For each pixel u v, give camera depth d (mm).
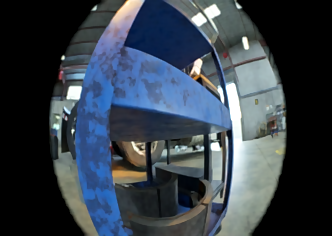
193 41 358
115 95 73
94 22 2513
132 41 331
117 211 55
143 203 295
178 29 299
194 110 144
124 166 2273
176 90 123
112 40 65
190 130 256
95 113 56
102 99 61
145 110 93
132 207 284
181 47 404
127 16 75
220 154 3085
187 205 481
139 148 2056
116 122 125
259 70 4186
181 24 272
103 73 61
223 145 696
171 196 373
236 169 1176
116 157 3866
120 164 2466
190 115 136
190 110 138
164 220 156
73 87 6551
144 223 140
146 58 98
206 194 246
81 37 2649
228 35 5456
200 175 636
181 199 530
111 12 2714
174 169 913
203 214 175
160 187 348
